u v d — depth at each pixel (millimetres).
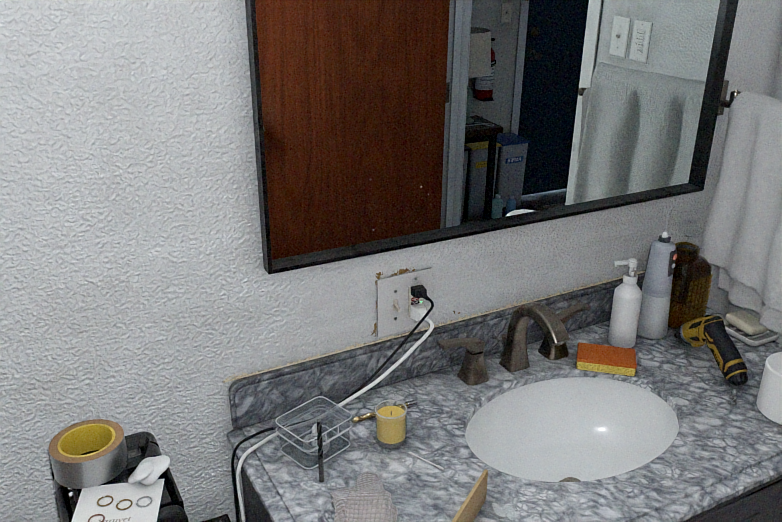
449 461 1328
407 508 1220
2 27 1021
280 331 1402
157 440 1361
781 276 1549
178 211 1229
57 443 1169
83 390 1260
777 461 1343
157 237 1227
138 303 1252
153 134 1166
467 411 1465
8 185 1095
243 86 1206
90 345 1238
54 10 1043
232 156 1239
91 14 1067
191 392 1359
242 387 1385
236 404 1389
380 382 1534
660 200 1771
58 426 1262
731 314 1762
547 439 1625
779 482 1389
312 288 1402
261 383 1399
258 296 1354
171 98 1160
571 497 1245
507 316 1642
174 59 1142
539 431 1626
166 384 1330
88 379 1258
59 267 1170
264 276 1346
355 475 1293
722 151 1726
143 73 1128
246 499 1471
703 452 1353
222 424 1415
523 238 1608
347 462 1324
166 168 1194
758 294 1729
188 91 1168
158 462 1163
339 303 1443
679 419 1455
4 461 1239
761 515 1406
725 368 1549
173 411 1355
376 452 1350
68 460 1132
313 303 1415
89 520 1082
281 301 1381
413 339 1544
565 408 1639
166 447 1375
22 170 1096
